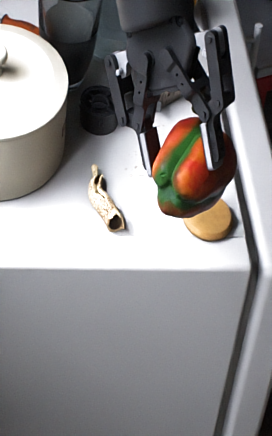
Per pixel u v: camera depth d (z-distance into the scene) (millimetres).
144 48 840
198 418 1100
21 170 953
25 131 928
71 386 1040
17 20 1139
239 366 1063
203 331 1007
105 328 988
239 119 1115
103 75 1129
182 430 1111
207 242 970
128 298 963
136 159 1039
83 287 947
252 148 1083
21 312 959
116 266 935
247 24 1426
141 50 843
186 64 817
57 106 958
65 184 999
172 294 967
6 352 994
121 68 870
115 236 959
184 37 809
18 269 922
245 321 1023
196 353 1028
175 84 829
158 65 835
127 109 886
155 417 1090
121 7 816
